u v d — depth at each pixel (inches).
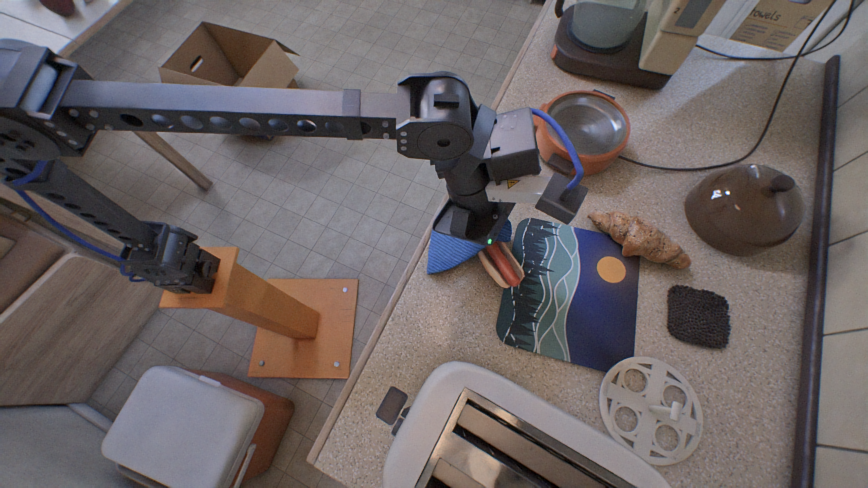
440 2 84.96
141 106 12.61
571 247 23.10
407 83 13.87
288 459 48.90
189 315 57.45
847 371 17.70
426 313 21.97
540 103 28.10
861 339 17.68
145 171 69.07
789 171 24.79
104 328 51.03
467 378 13.43
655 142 26.20
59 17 41.76
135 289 53.12
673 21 23.17
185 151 70.58
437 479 14.77
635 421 19.21
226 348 55.15
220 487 37.67
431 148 14.10
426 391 13.50
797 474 17.62
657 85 27.38
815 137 25.79
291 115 13.04
